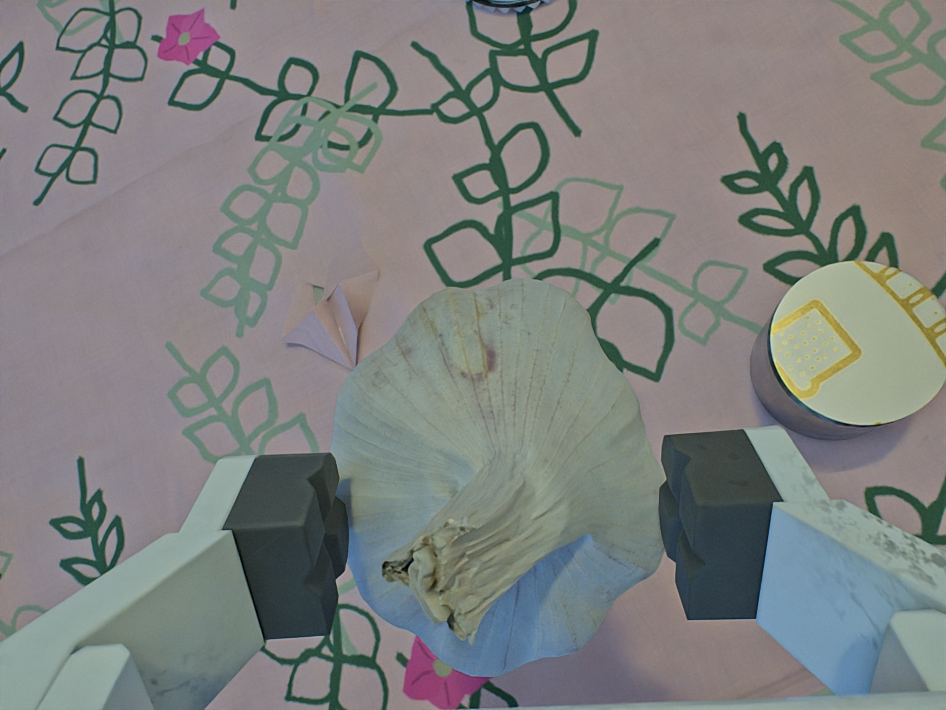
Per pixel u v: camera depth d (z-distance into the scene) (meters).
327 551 0.095
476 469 0.097
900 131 0.326
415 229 0.363
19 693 0.064
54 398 0.385
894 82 0.331
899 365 0.260
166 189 0.398
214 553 0.082
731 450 0.090
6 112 0.432
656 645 0.302
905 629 0.063
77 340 0.389
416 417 0.101
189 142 0.401
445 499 0.099
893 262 0.315
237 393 0.364
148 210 0.397
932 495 0.293
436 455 0.099
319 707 0.324
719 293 0.327
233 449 0.358
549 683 0.307
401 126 0.377
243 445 0.358
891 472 0.298
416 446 0.100
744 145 0.338
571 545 0.098
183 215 0.392
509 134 0.363
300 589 0.088
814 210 0.326
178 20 0.420
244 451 0.357
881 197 0.321
